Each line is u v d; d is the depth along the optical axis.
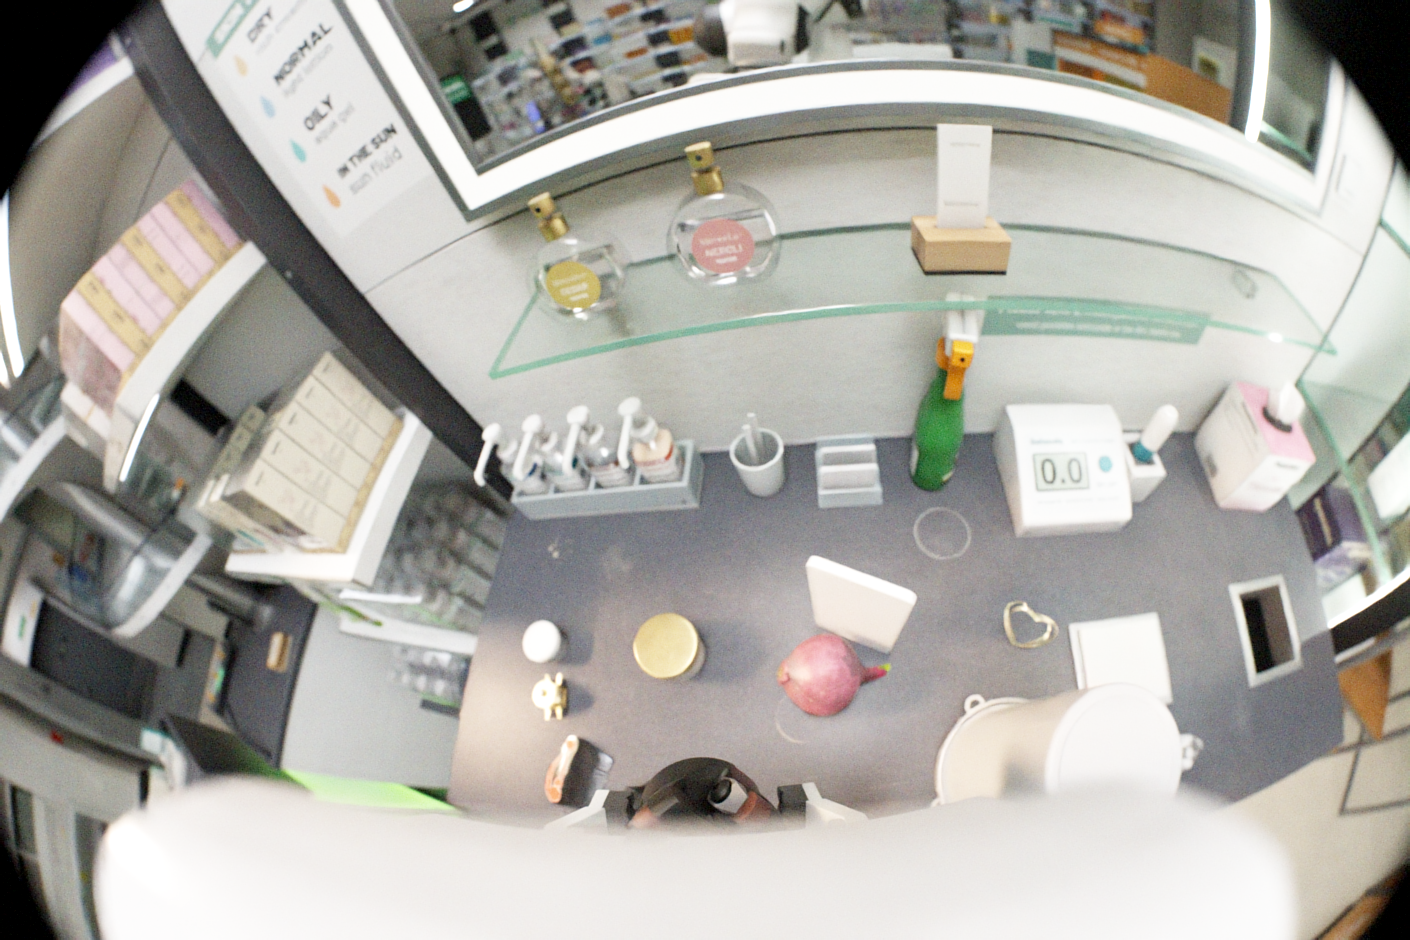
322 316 0.331
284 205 0.239
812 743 0.386
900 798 0.339
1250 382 0.297
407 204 0.280
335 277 0.324
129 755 0.986
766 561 0.490
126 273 0.120
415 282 0.357
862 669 0.375
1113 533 0.387
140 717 2.509
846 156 0.251
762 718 0.409
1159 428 0.313
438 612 0.566
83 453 0.312
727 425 0.541
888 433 0.524
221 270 0.211
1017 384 0.419
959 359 0.292
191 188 0.155
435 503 0.634
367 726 0.946
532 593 0.550
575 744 0.431
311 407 0.362
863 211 0.289
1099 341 0.341
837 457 0.472
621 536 0.556
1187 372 0.330
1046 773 0.164
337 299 0.332
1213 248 0.197
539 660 0.469
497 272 0.356
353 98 0.177
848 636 0.421
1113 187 0.204
